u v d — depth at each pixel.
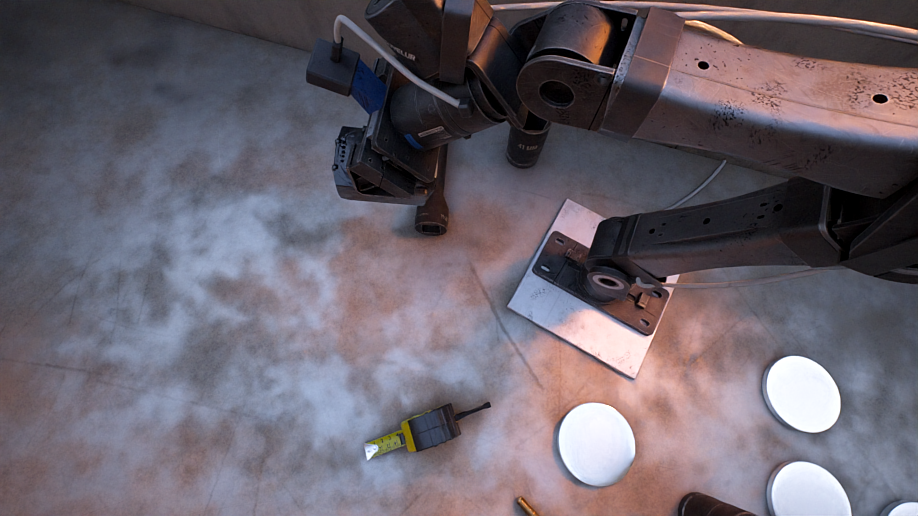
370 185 0.453
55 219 0.639
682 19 0.263
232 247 0.634
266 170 0.677
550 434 0.563
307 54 0.755
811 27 0.472
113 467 0.535
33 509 0.517
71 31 0.755
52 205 0.647
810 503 0.537
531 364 0.592
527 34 0.322
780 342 0.613
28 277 0.610
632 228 0.469
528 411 0.572
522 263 0.640
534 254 0.645
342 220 0.653
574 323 0.604
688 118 0.255
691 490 0.547
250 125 0.703
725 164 0.707
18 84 0.715
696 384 0.590
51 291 0.604
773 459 0.562
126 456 0.539
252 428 0.554
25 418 0.550
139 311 0.599
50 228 0.635
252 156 0.685
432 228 0.637
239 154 0.685
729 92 0.246
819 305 0.633
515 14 0.566
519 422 0.567
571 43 0.264
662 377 0.592
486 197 0.674
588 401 0.578
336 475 0.540
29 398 0.558
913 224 0.245
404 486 0.538
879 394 0.594
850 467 0.562
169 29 0.763
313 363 0.583
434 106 0.349
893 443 0.573
